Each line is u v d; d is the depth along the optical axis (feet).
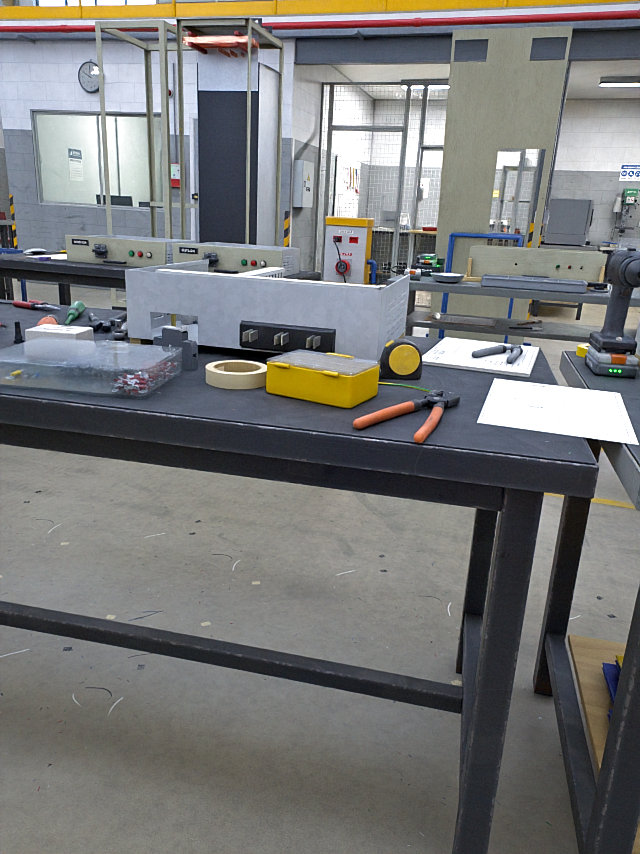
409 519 8.521
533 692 5.531
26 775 4.514
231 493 9.018
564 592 5.210
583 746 4.202
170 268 4.774
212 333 4.189
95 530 7.831
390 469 2.850
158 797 4.389
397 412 3.111
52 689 5.292
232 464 3.235
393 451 2.823
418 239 27.707
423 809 4.400
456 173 16.220
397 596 6.793
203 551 7.476
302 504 8.792
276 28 22.835
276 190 19.577
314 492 9.186
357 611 6.503
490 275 9.813
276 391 3.387
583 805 3.785
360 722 5.103
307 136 26.199
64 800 4.342
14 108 27.388
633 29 20.842
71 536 7.667
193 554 7.401
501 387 3.789
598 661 4.919
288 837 4.159
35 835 4.105
